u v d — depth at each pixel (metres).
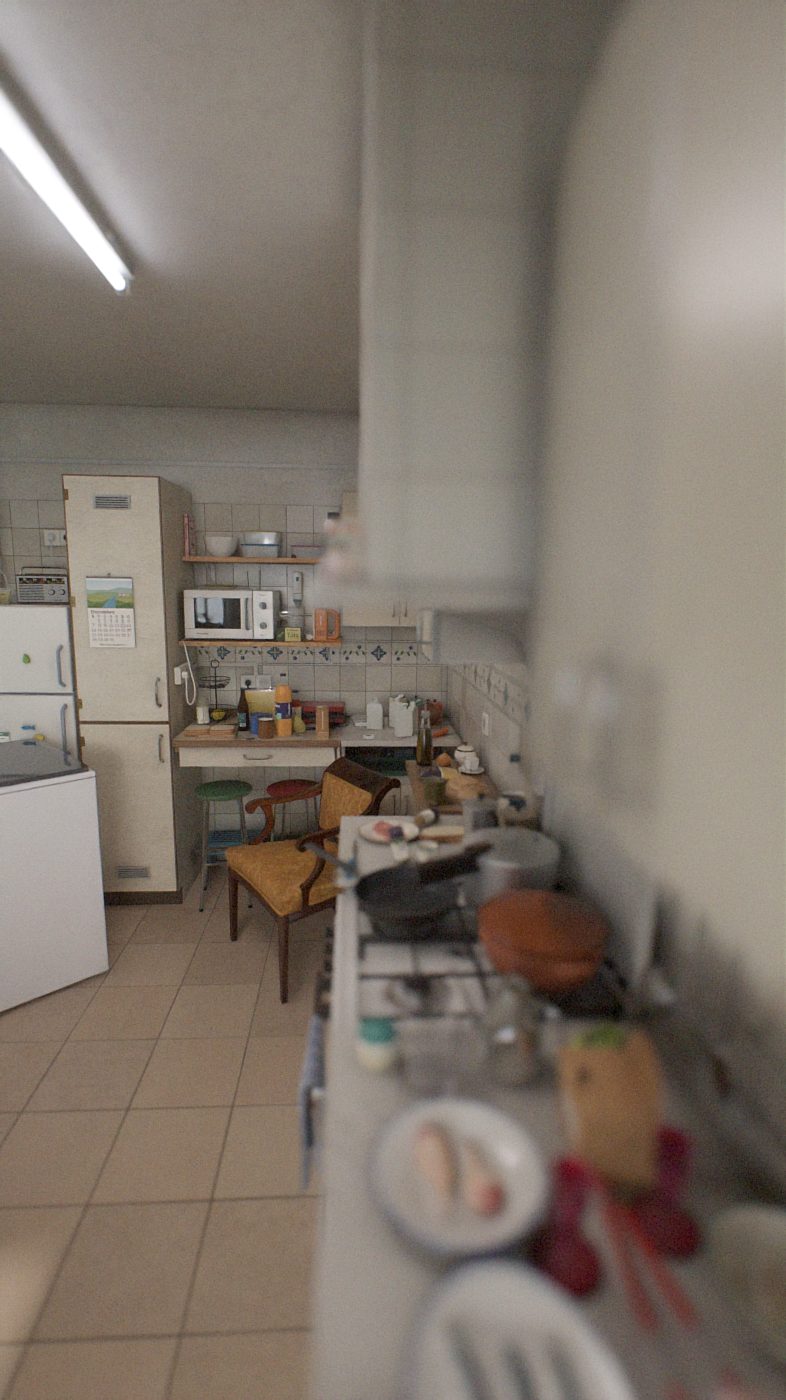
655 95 0.491
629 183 0.538
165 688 3.167
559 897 1.353
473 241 0.762
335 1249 0.762
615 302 0.568
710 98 0.414
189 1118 2.057
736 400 0.388
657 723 0.489
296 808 3.953
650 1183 0.846
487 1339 0.665
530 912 1.284
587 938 1.222
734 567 0.390
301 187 1.548
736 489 0.388
